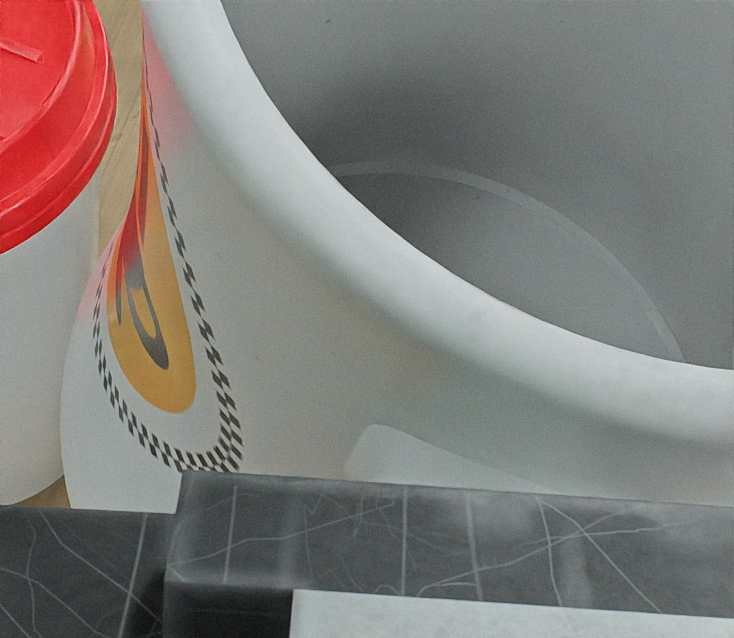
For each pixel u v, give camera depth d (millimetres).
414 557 78
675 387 139
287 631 77
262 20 210
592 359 139
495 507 81
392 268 139
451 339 138
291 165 141
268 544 78
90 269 470
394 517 80
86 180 425
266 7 209
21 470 512
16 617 81
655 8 226
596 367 138
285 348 163
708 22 222
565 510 81
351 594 76
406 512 80
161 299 190
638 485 157
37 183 412
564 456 152
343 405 164
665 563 79
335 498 81
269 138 141
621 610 76
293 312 156
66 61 422
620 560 79
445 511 81
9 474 511
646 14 227
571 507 81
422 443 159
